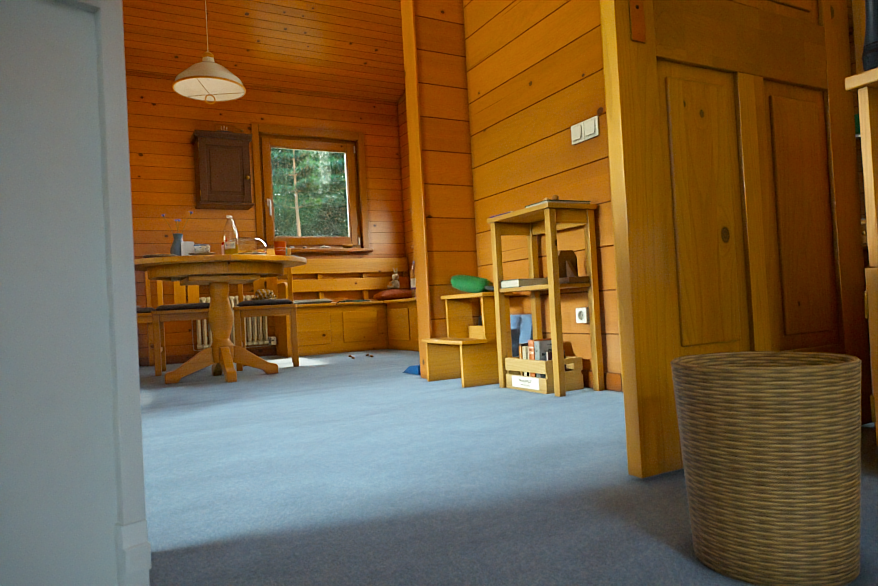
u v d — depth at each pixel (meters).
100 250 0.734
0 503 0.646
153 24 4.844
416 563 0.900
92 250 0.727
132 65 5.245
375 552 0.950
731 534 0.791
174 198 5.431
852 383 0.762
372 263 6.214
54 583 0.680
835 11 1.606
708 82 1.384
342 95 6.191
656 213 1.274
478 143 3.273
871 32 1.169
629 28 1.259
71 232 0.711
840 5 1.618
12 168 0.670
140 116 5.330
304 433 1.924
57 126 0.706
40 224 0.687
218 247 5.586
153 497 1.312
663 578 0.811
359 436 1.833
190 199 5.492
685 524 0.996
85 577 0.703
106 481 0.726
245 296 5.575
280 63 5.556
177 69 5.392
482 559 0.902
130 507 0.728
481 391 2.639
